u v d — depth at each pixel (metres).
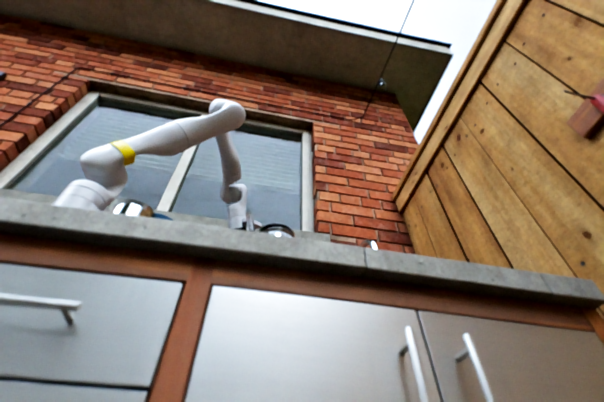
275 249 0.576
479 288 0.622
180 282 0.534
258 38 2.604
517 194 0.975
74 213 0.551
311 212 1.684
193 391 0.422
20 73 1.968
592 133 0.776
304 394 0.444
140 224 0.560
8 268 0.492
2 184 1.439
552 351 0.569
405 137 2.336
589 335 0.610
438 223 1.357
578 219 0.784
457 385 0.494
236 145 2.191
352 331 0.522
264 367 0.458
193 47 2.658
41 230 0.528
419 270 0.606
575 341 0.594
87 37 2.511
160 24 2.550
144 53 2.508
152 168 1.859
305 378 0.458
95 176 0.835
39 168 1.734
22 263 0.505
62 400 0.390
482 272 0.634
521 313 0.619
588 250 0.750
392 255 0.620
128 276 0.524
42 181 2.253
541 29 0.987
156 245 0.550
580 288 0.654
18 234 0.535
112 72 2.205
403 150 2.195
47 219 0.533
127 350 0.442
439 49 2.685
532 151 0.948
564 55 0.893
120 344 0.445
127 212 0.625
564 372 0.544
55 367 0.413
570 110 0.849
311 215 1.668
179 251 0.560
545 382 0.525
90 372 0.416
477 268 0.639
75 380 0.407
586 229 0.762
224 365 0.450
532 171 0.936
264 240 0.586
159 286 0.515
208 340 0.470
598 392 0.530
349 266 0.584
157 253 0.560
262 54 2.684
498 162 1.073
